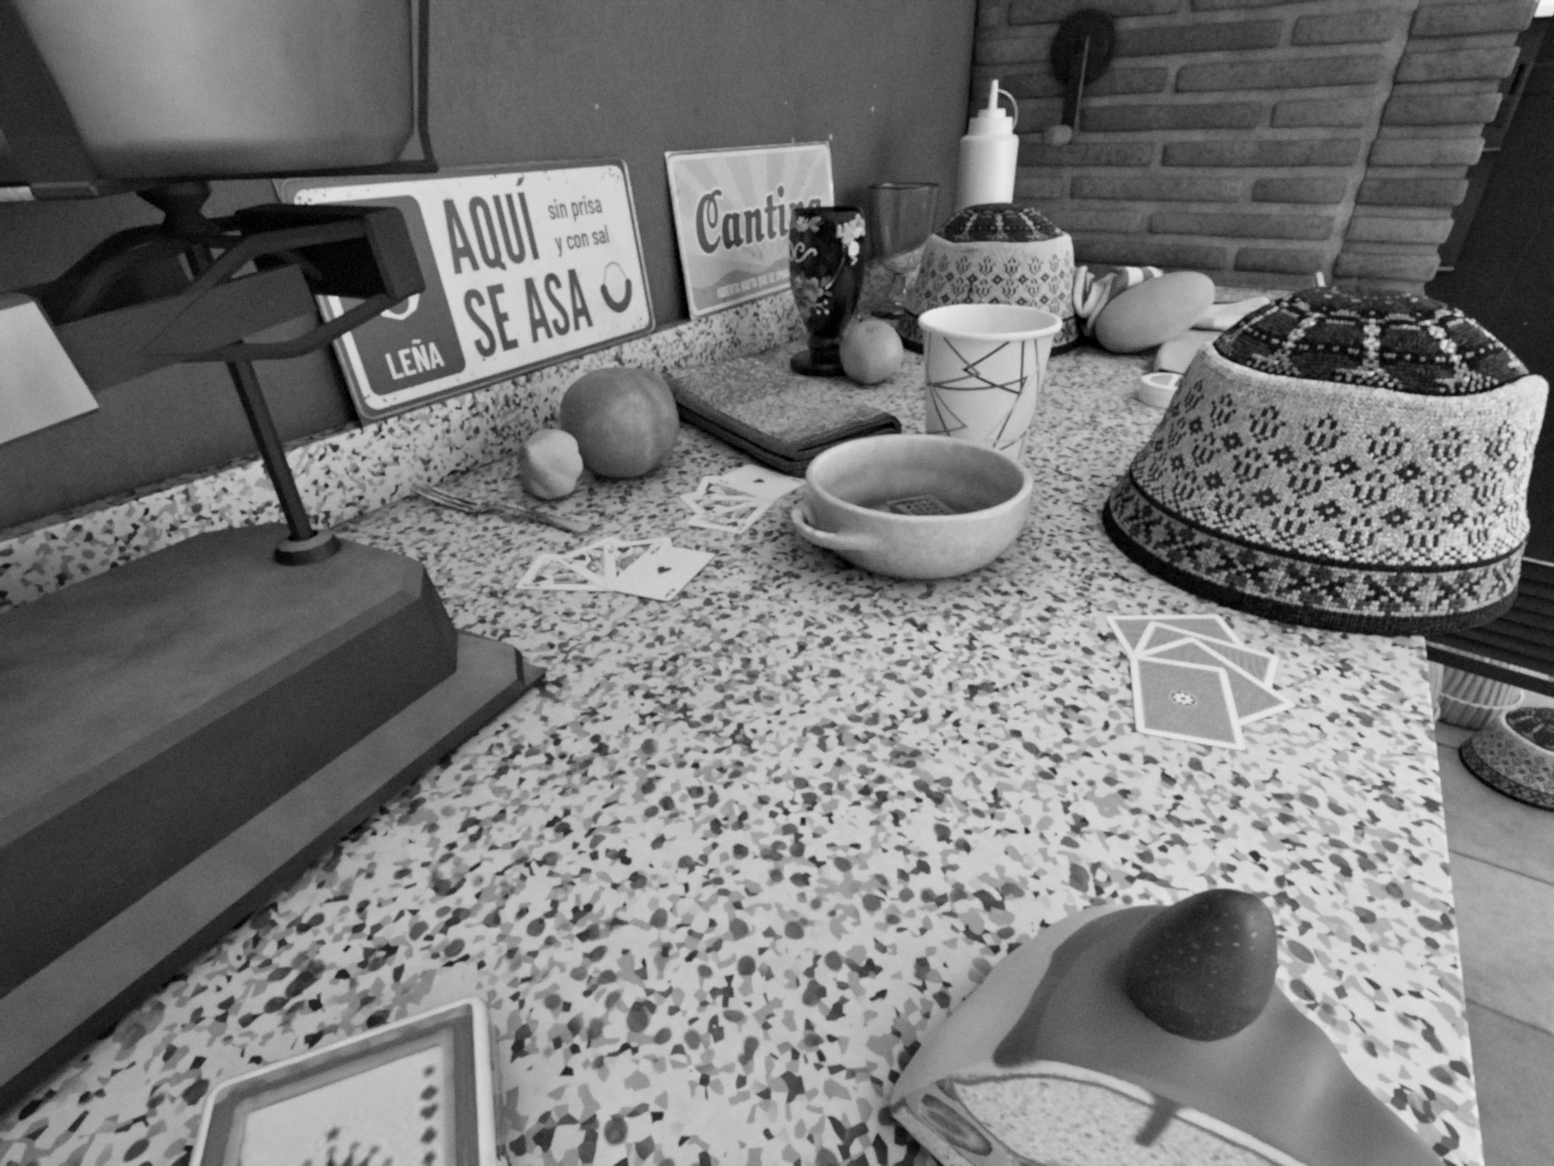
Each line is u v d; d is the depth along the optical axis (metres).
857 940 0.251
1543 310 1.082
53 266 0.391
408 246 0.314
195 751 0.251
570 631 0.409
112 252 0.288
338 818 0.285
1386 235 1.043
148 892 0.244
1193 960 0.148
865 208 1.051
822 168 0.933
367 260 0.307
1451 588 0.382
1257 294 1.102
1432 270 1.035
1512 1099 1.062
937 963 0.244
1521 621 1.237
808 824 0.293
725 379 0.689
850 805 0.301
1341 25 0.980
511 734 0.340
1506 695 1.647
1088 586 0.436
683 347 0.776
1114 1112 0.155
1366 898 0.261
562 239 0.637
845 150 0.973
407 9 0.264
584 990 0.239
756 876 0.273
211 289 0.256
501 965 0.247
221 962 0.250
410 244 0.314
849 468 0.509
